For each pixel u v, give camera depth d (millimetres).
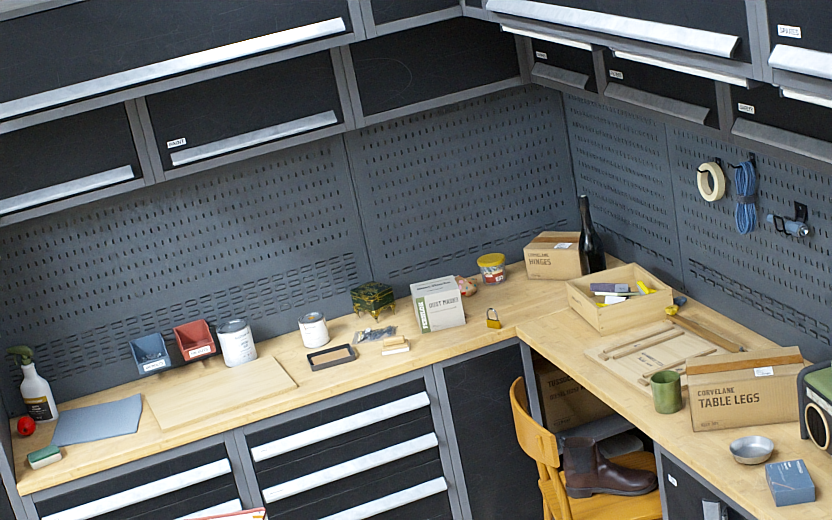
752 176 3394
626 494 3881
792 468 2864
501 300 4283
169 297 4178
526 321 4073
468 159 4424
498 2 3393
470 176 4532
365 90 4021
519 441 3830
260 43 3516
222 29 3487
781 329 3521
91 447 3778
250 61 3538
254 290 4276
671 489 3279
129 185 3836
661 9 2616
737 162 3492
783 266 3418
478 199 4479
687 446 3132
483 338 4025
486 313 4069
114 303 4198
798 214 3271
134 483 3755
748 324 3692
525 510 4278
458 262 4517
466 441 4121
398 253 4426
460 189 4444
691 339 3670
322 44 3598
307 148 4208
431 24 4039
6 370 4048
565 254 4299
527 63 4191
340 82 3984
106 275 4163
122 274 4101
